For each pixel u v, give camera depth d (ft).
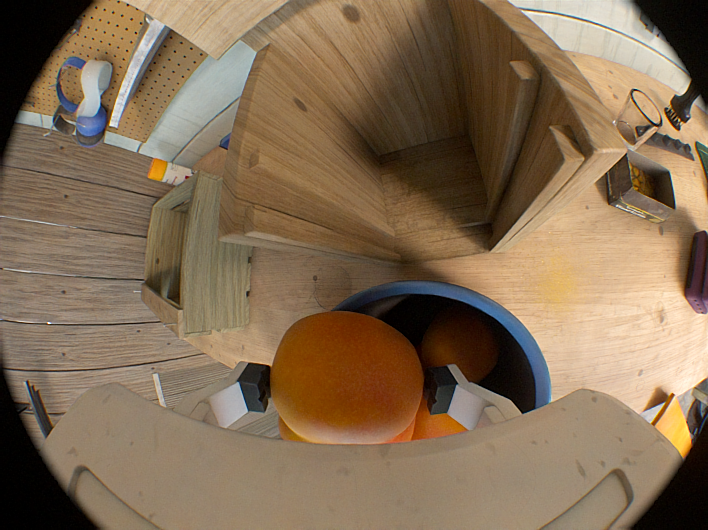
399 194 0.854
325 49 0.376
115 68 0.392
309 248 0.417
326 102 0.536
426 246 0.846
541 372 0.264
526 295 0.701
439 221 0.782
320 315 0.335
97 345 1.051
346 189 0.585
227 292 1.175
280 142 0.360
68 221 0.798
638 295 0.446
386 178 0.882
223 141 1.411
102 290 1.205
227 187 0.284
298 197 0.398
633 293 0.462
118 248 1.399
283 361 0.266
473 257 0.802
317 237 0.396
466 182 0.744
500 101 0.279
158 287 1.552
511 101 0.189
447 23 0.292
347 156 0.618
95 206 1.096
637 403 0.338
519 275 0.719
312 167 0.449
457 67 0.430
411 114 0.648
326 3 0.245
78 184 0.848
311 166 0.446
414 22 0.302
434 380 0.278
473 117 0.551
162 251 1.587
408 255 0.874
